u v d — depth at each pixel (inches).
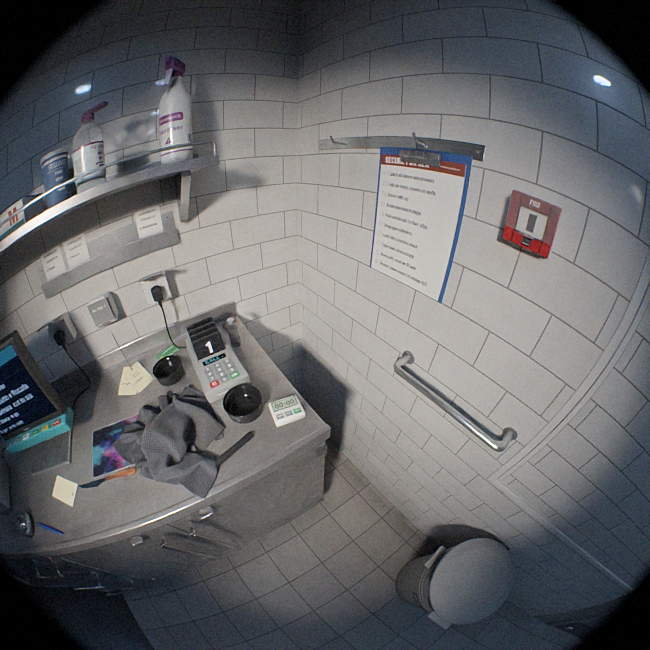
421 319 23.94
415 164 16.41
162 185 21.03
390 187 19.40
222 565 31.30
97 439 17.47
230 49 14.18
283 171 29.48
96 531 9.96
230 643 16.34
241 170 26.04
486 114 10.40
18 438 9.78
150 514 13.33
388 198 20.12
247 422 21.81
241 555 33.89
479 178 13.72
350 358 37.38
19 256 11.13
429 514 34.28
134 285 24.70
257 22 12.38
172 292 28.77
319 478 30.80
